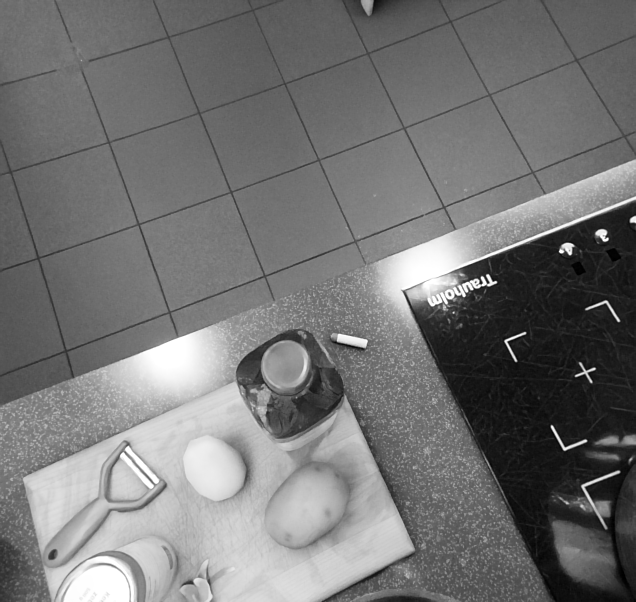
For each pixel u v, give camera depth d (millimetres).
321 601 581
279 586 569
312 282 1641
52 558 573
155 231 1688
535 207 708
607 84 1828
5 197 1717
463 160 1756
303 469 569
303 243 1677
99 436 628
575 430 624
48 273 1648
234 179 1739
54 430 630
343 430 611
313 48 1876
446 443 625
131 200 1717
